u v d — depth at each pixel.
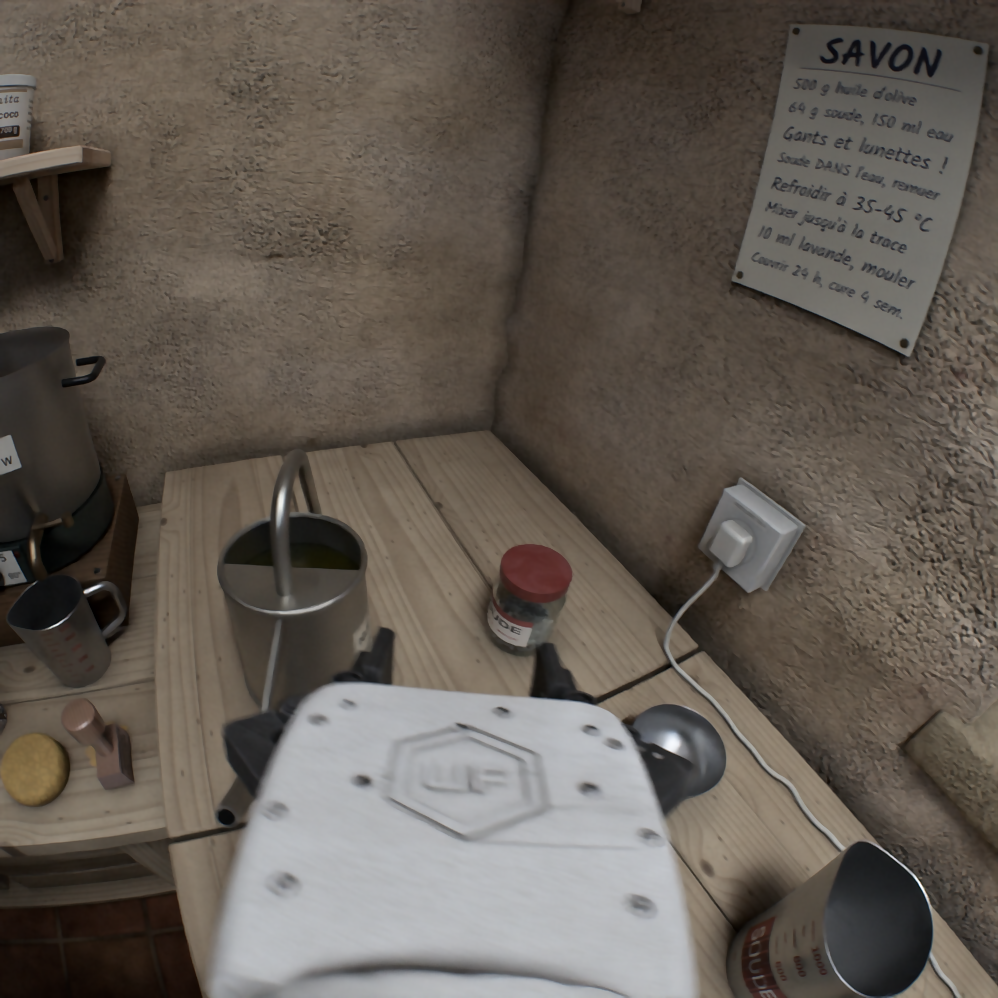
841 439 0.409
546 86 0.667
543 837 0.088
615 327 0.653
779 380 0.465
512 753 0.116
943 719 0.316
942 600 0.333
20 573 0.430
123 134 0.443
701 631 0.613
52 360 0.404
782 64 0.337
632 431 0.675
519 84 0.650
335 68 0.526
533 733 0.126
